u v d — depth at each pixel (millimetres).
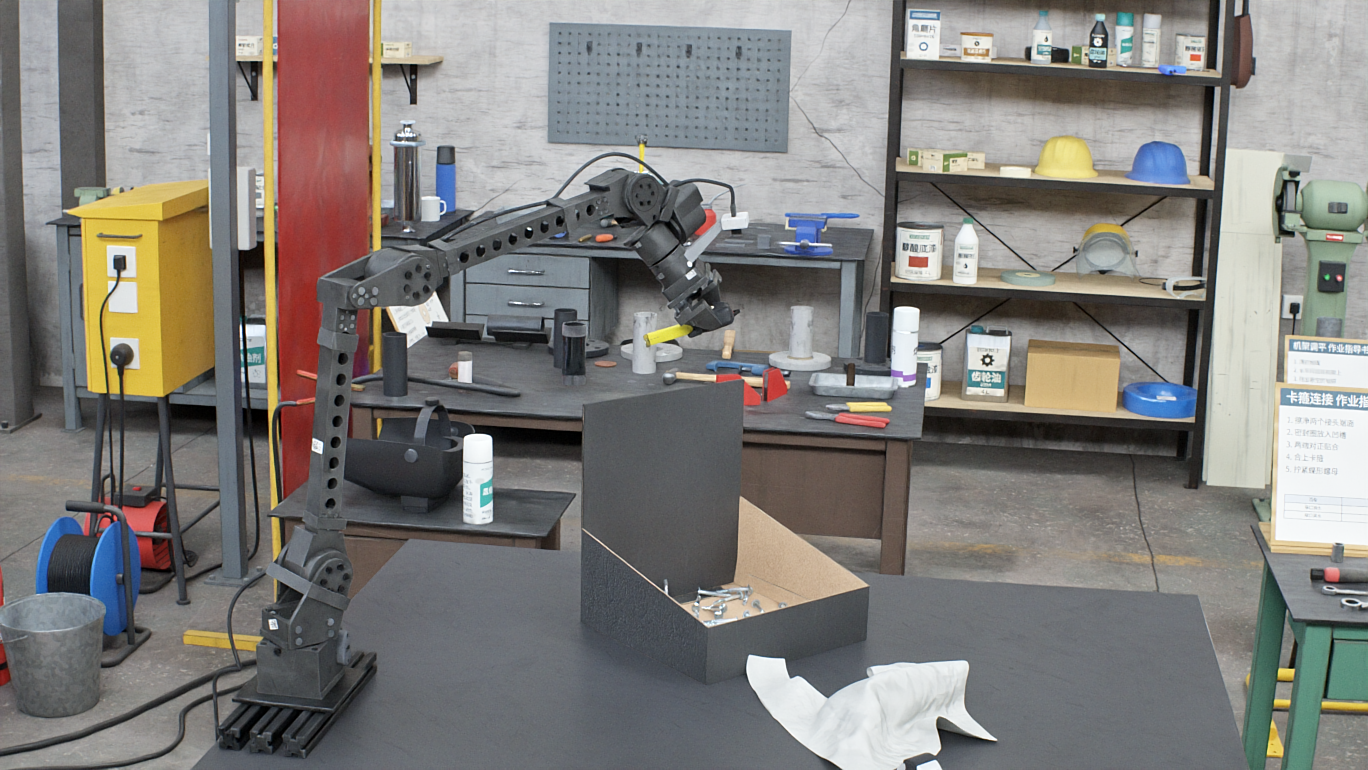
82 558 4874
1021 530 6279
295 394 5060
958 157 6729
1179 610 2914
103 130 7515
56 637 4469
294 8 4825
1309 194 6150
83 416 7366
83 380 7079
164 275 5157
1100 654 2727
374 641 2706
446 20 7233
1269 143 6905
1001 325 7215
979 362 6923
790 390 4794
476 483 4208
